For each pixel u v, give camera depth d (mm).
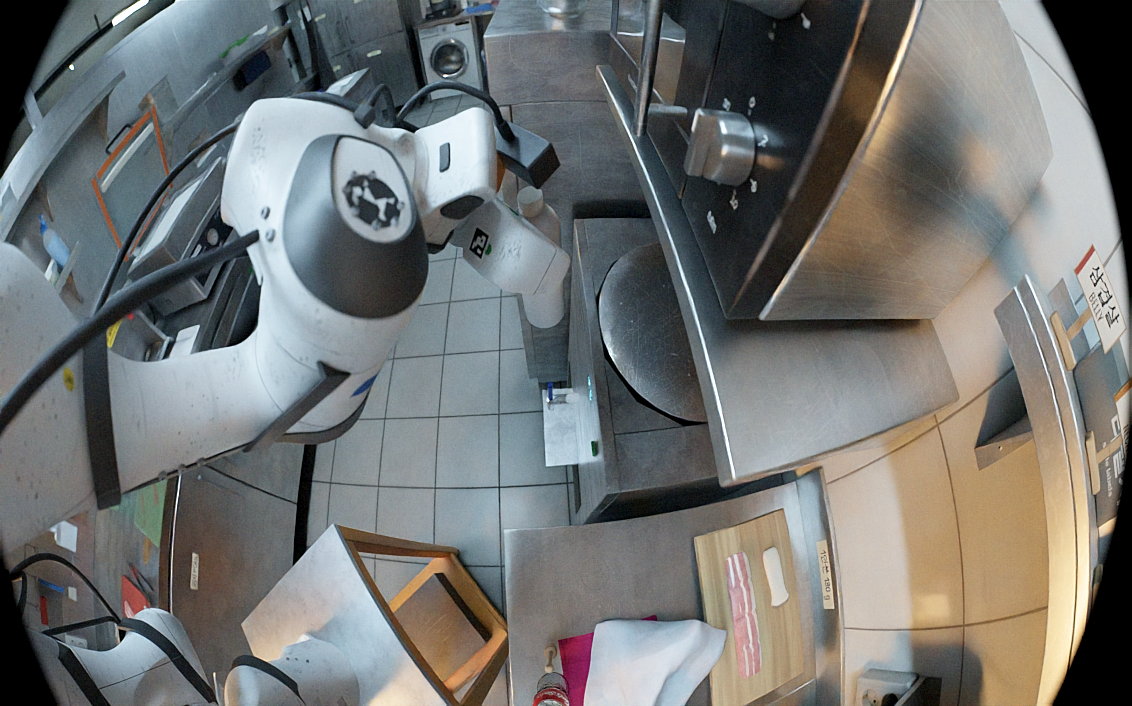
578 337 797
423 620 927
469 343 1687
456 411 1530
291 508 1132
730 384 203
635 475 491
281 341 132
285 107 124
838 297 185
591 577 488
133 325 560
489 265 264
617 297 616
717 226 202
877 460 336
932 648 142
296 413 154
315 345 133
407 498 1350
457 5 2577
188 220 624
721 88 161
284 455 1142
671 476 488
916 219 115
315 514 1288
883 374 203
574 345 922
